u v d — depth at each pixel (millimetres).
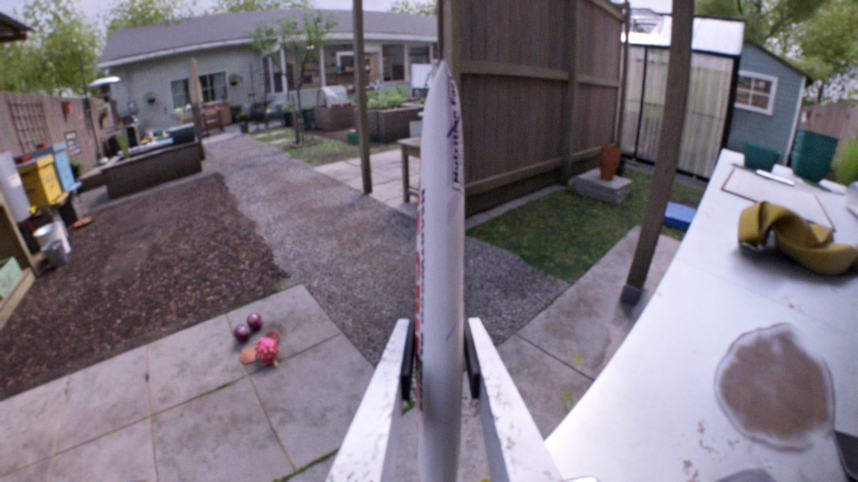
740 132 5377
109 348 1158
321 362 1257
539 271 1837
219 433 900
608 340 1305
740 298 201
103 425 800
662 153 1192
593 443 123
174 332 1336
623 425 129
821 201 432
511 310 1544
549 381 1144
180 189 3561
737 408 119
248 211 2753
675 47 987
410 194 2738
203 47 8658
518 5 2080
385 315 1534
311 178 3567
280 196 3072
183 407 966
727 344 162
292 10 13590
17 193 1583
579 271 1819
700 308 198
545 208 2638
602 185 2765
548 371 1189
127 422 843
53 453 636
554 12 2373
